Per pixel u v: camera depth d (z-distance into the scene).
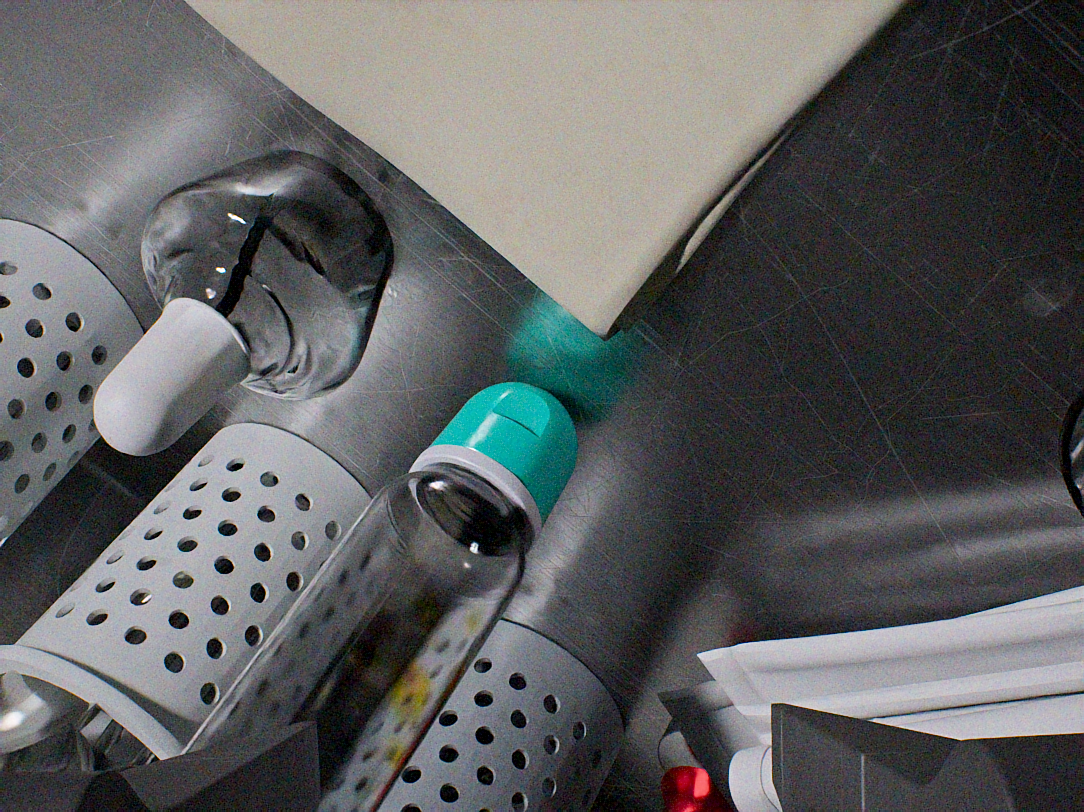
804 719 0.179
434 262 0.519
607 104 0.431
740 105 0.410
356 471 0.627
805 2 0.381
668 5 0.401
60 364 0.628
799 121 0.410
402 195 0.505
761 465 0.508
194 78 0.516
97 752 0.601
